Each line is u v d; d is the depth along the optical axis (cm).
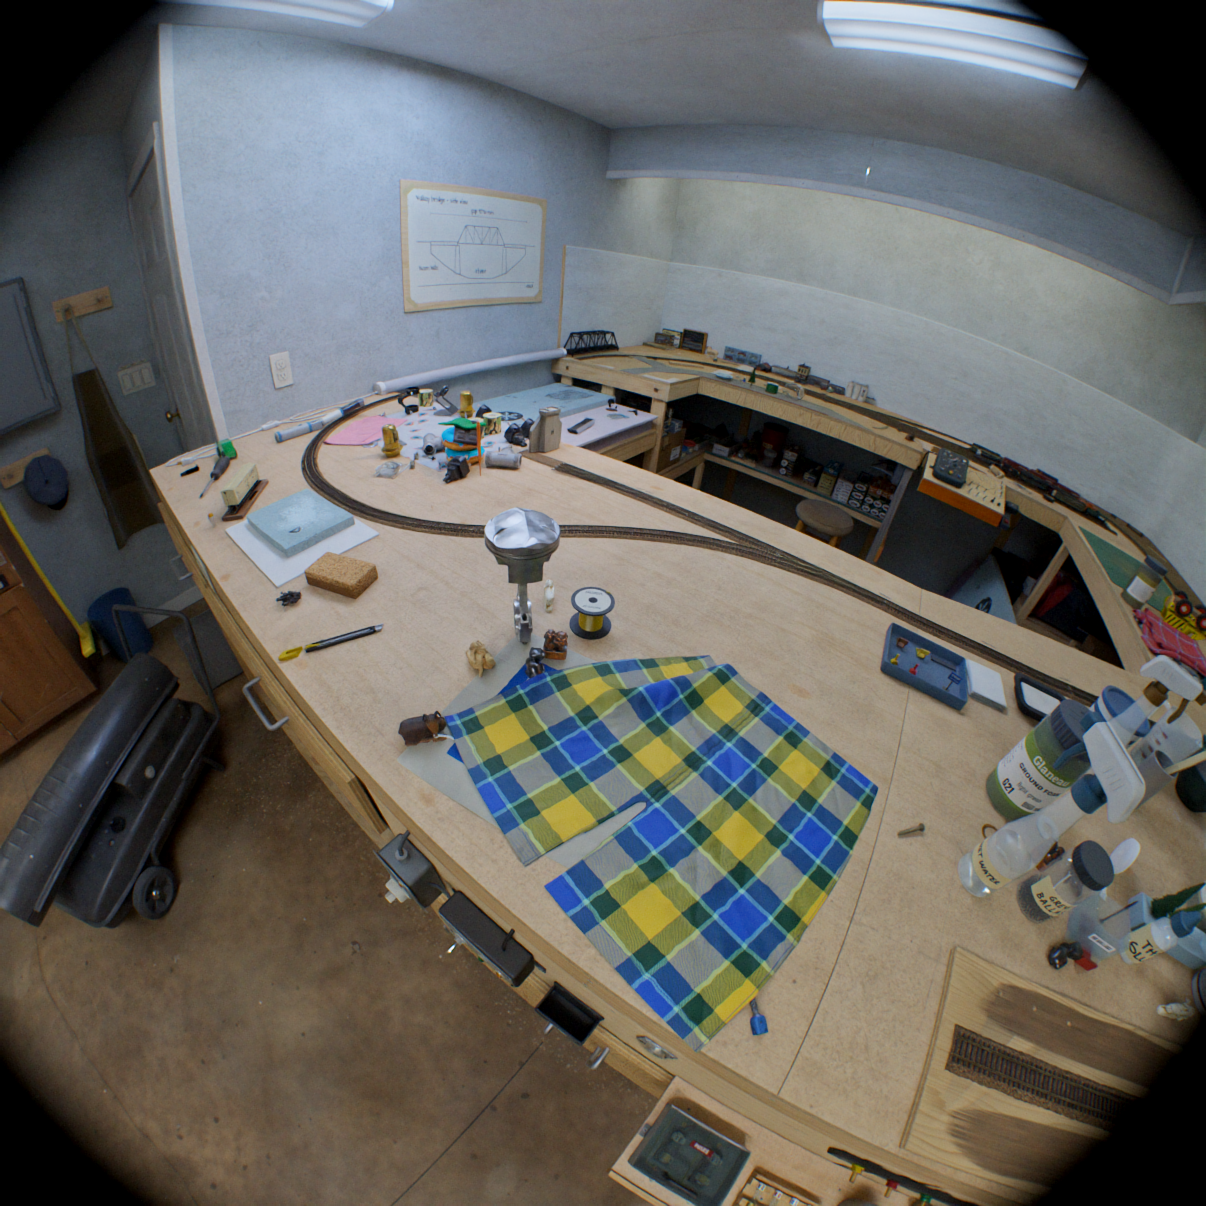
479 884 39.1
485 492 97.9
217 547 76.3
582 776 48.5
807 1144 33.6
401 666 58.6
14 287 80.8
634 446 204.9
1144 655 75.6
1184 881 32.3
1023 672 65.6
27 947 73.9
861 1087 24.8
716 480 335.1
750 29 70.9
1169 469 138.0
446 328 171.6
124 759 103.8
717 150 155.0
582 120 158.6
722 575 80.5
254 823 131.6
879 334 216.8
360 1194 58.3
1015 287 158.5
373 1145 68.7
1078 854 30.2
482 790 46.1
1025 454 194.0
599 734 52.9
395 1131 72.6
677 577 78.8
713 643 66.8
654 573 79.2
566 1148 74.6
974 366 191.8
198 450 115.5
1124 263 84.5
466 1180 65.9
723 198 226.0
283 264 109.2
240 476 86.5
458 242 152.8
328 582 67.5
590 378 222.3
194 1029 78.5
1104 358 143.7
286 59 70.3
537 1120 79.7
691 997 31.9
